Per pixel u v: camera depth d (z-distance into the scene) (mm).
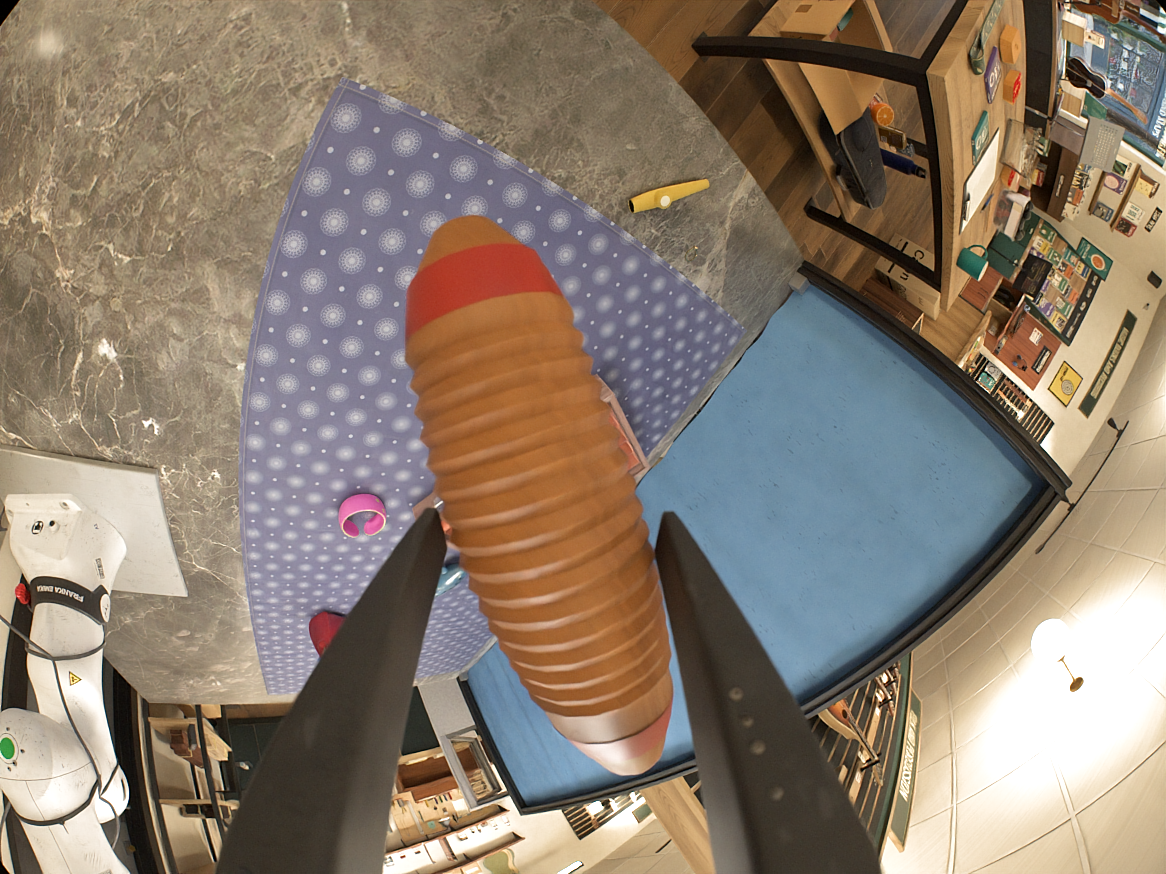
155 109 105
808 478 627
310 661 760
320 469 445
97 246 134
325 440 423
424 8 172
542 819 3409
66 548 180
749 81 920
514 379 107
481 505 109
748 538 696
